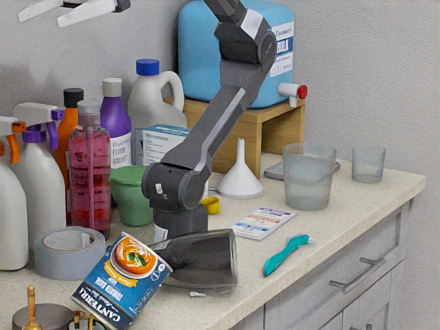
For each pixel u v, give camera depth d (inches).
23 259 63.29
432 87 82.31
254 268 64.12
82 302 53.23
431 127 83.21
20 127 60.43
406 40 82.50
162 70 83.22
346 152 87.98
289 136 86.11
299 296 69.53
